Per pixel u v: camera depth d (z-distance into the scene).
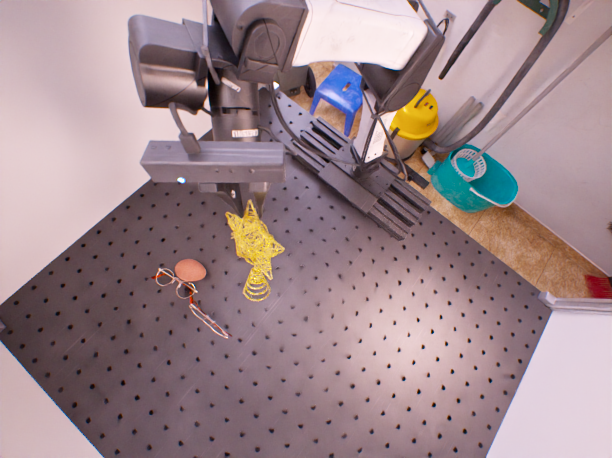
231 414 0.586
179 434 0.565
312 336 0.651
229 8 0.185
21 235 0.535
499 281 0.742
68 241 0.644
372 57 0.292
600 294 1.499
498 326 0.704
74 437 0.529
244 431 0.578
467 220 1.598
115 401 0.571
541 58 0.997
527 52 1.013
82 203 0.605
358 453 0.587
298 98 1.746
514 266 1.538
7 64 0.355
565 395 0.559
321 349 0.644
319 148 0.768
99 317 0.617
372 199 0.729
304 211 0.748
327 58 0.263
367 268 0.716
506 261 1.542
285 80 1.523
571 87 0.999
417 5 0.302
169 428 0.566
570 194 1.309
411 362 0.667
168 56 0.197
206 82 0.235
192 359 0.610
